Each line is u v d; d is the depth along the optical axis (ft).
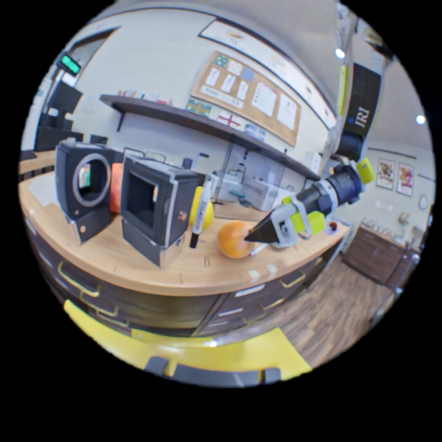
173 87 1.832
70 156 0.177
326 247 1.086
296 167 2.743
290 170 3.372
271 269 0.632
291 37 1.922
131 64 1.259
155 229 0.391
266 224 0.480
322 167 0.666
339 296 1.635
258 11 1.128
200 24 1.402
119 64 1.104
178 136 2.114
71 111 0.624
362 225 3.647
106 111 1.369
